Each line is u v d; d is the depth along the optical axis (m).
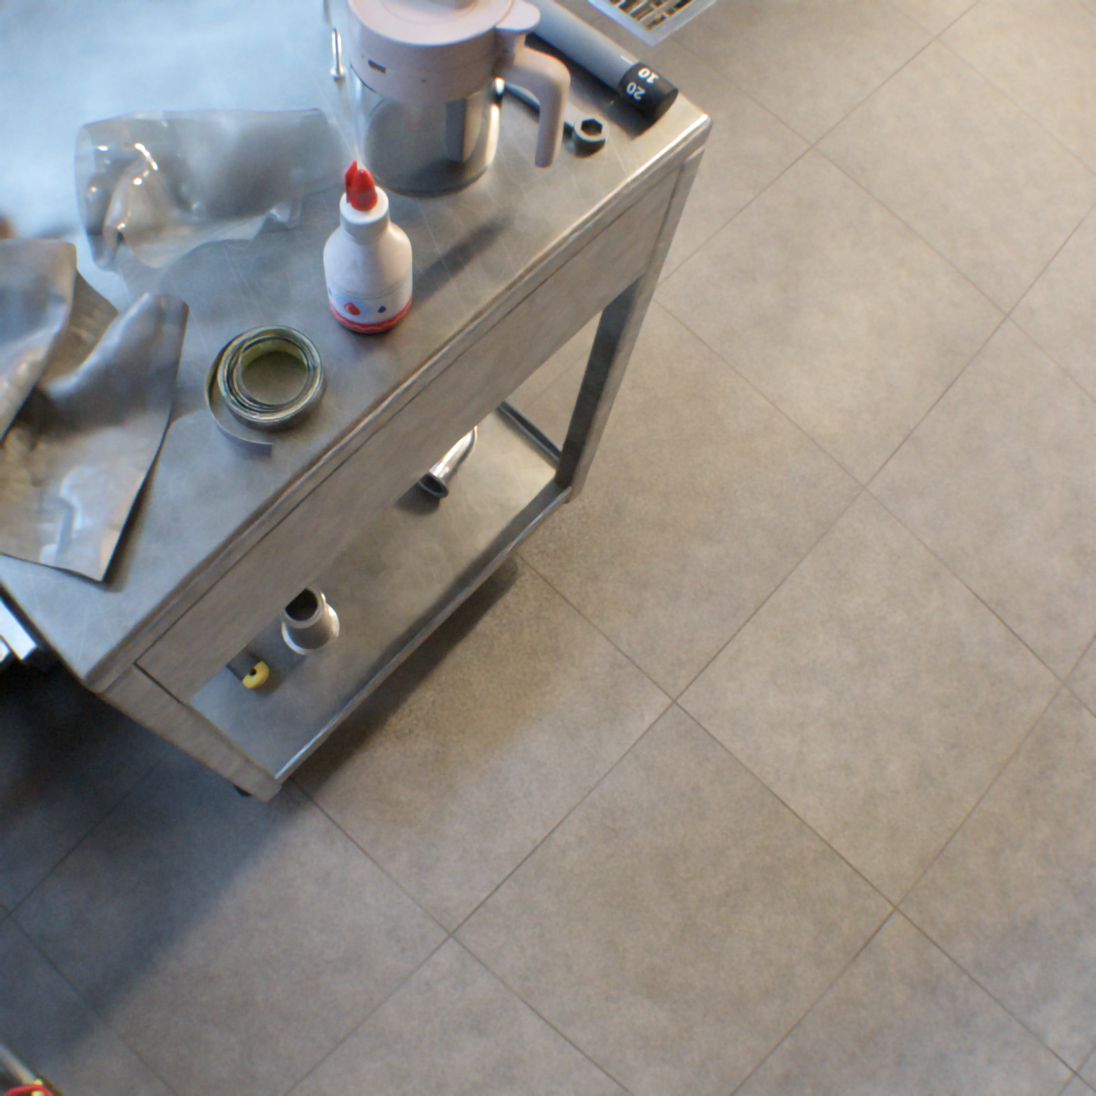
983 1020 1.392
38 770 1.390
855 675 1.516
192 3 0.731
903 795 1.474
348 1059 1.324
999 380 1.664
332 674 1.300
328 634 1.290
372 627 1.319
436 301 0.676
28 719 1.407
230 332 0.660
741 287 1.667
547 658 1.490
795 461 1.595
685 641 1.510
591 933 1.395
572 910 1.401
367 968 1.360
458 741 1.450
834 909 1.425
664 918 1.407
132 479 0.622
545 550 1.530
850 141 1.767
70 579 0.612
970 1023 1.390
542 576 1.519
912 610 1.548
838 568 1.556
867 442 1.614
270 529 0.654
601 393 1.114
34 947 1.323
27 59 0.710
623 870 1.421
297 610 1.316
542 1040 1.351
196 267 0.671
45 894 1.345
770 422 1.609
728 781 1.463
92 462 0.622
